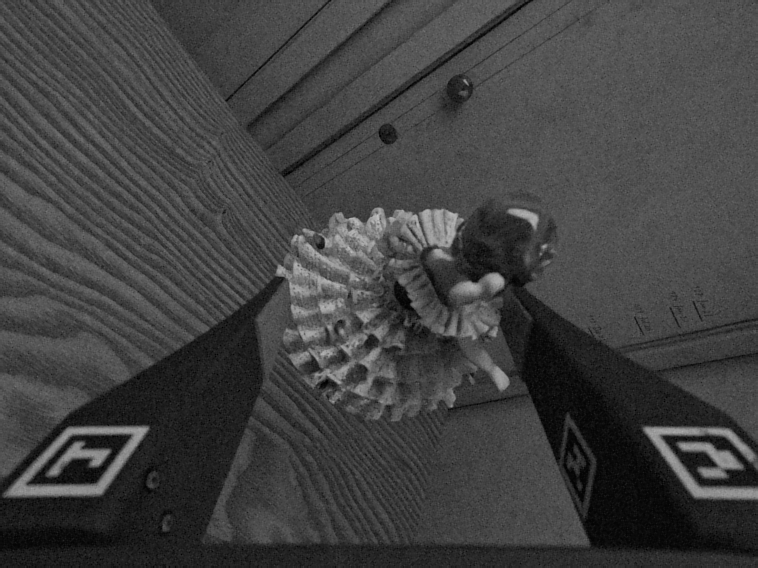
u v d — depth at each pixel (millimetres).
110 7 477
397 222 158
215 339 103
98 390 356
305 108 691
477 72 586
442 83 608
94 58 444
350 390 152
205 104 536
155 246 430
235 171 539
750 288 634
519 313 123
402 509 581
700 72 514
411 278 136
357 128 684
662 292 678
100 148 419
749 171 554
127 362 379
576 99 568
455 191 691
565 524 634
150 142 462
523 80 575
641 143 573
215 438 90
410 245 132
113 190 416
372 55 614
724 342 675
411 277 135
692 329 697
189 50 709
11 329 326
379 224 171
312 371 161
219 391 92
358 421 568
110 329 376
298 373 517
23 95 383
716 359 695
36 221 360
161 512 70
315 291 165
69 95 413
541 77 566
